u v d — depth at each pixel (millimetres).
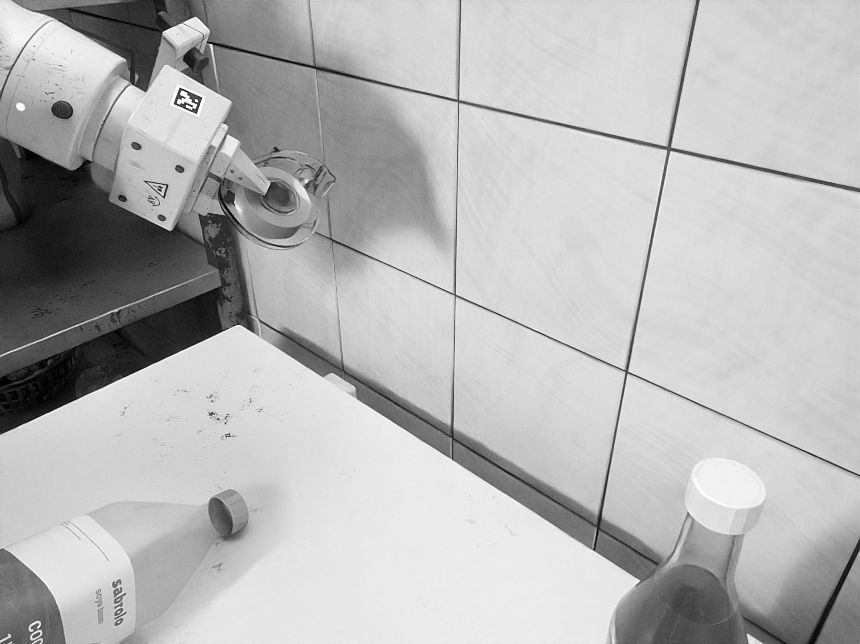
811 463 512
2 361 807
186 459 703
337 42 683
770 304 485
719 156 468
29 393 1315
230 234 972
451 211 667
